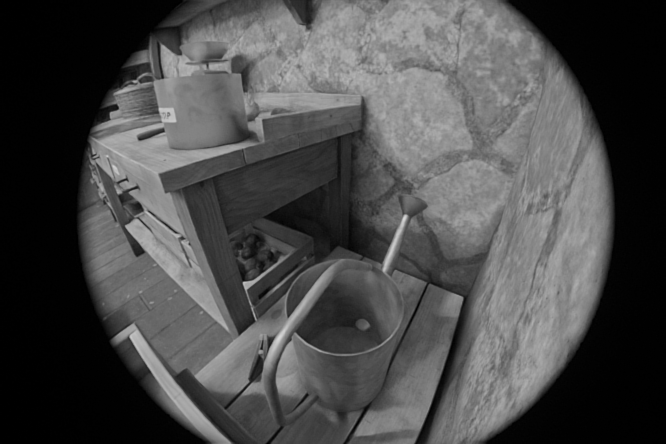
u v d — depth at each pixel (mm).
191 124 385
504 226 541
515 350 212
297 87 835
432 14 519
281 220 1252
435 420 410
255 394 443
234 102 420
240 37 872
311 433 386
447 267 823
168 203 432
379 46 623
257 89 941
